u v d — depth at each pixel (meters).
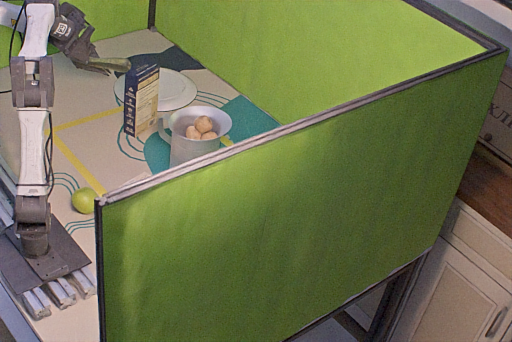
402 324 2.194
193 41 2.408
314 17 1.906
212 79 2.344
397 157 1.382
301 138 1.113
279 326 1.487
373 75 1.811
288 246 1.299
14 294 1.534
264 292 1.342
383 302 1.993
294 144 1.111
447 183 1.634
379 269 1.669
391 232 1.583
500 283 1.807
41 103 1.489
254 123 2.172
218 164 1.013
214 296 1.232
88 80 2.255
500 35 2.037
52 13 1.564
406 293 1.966
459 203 1.842
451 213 1.877
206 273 1.166
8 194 1.766
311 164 1.181
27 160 1.493
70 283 1.584
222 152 1.032
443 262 1.961
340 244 1.440
